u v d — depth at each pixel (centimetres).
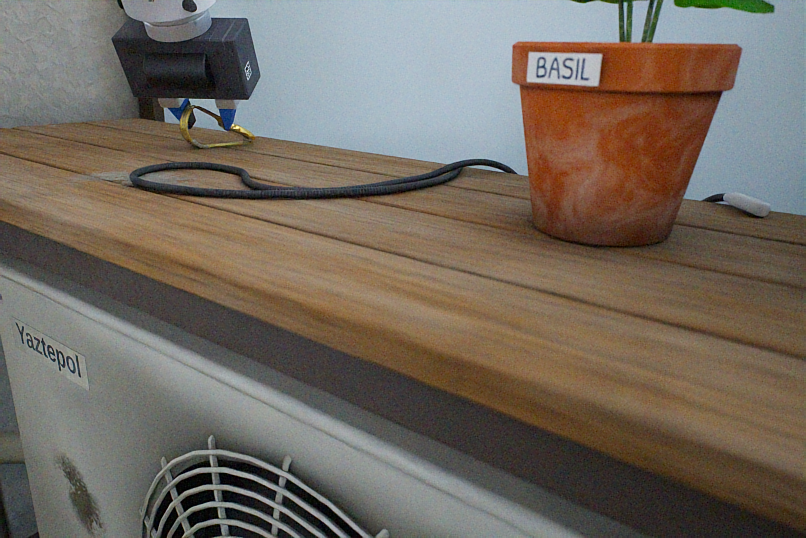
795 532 20.5
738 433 21.2
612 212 39.1
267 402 44.2
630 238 39.9
